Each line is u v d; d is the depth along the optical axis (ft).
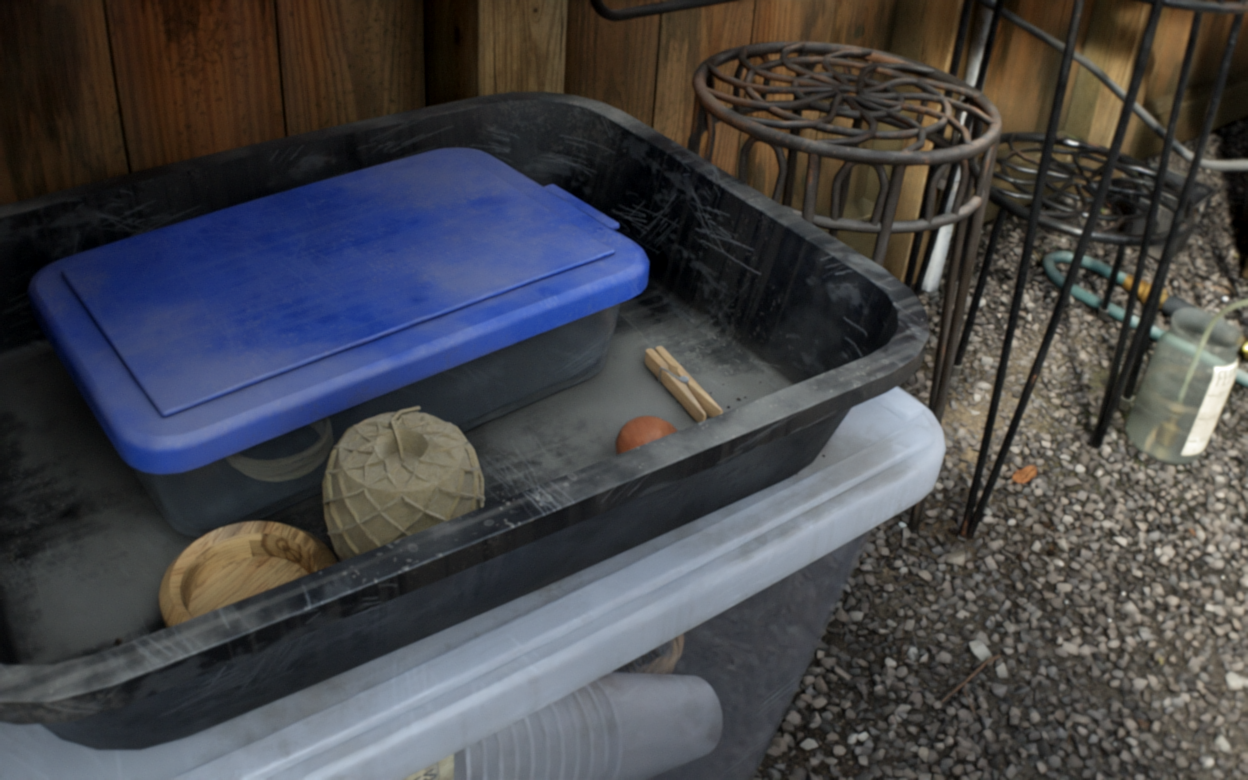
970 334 4.271
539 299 1.959
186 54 2.704
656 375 2.240
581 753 2.181
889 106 2.780
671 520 1.845
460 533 1.445
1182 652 3.239
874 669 3.149
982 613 3.359
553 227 2.159
